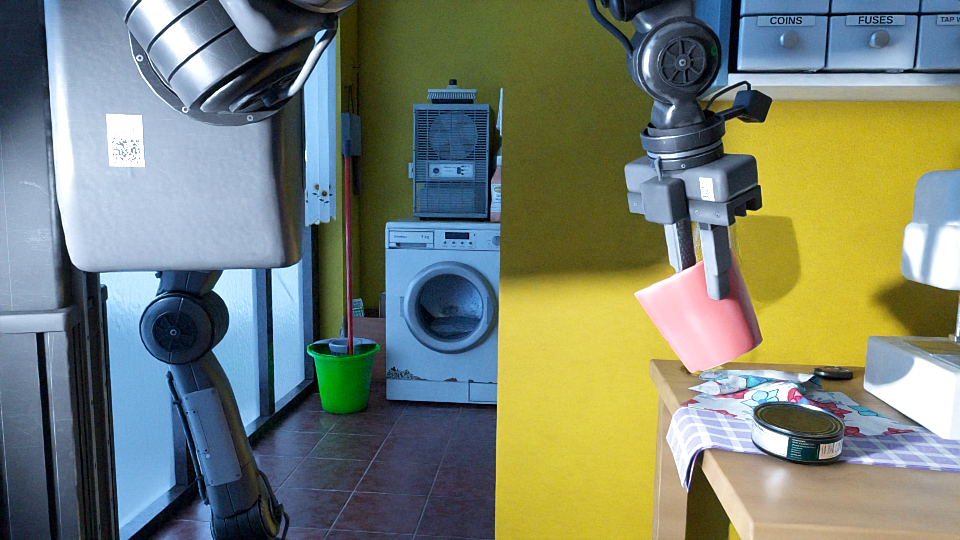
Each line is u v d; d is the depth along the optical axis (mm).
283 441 2712
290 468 2457
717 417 790
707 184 556
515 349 1132
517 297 1121
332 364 2979
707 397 868
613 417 1131
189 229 534
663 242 1088
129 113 497
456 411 3098
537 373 1134
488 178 3202
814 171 1053
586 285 1108
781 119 1048
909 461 668
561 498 1157
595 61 1063
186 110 507
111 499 688
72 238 514
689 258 641
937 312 1062
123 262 535
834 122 1041
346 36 3395
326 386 3024
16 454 560
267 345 2834
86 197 500
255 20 365
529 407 1142
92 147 493
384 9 3577
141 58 493
